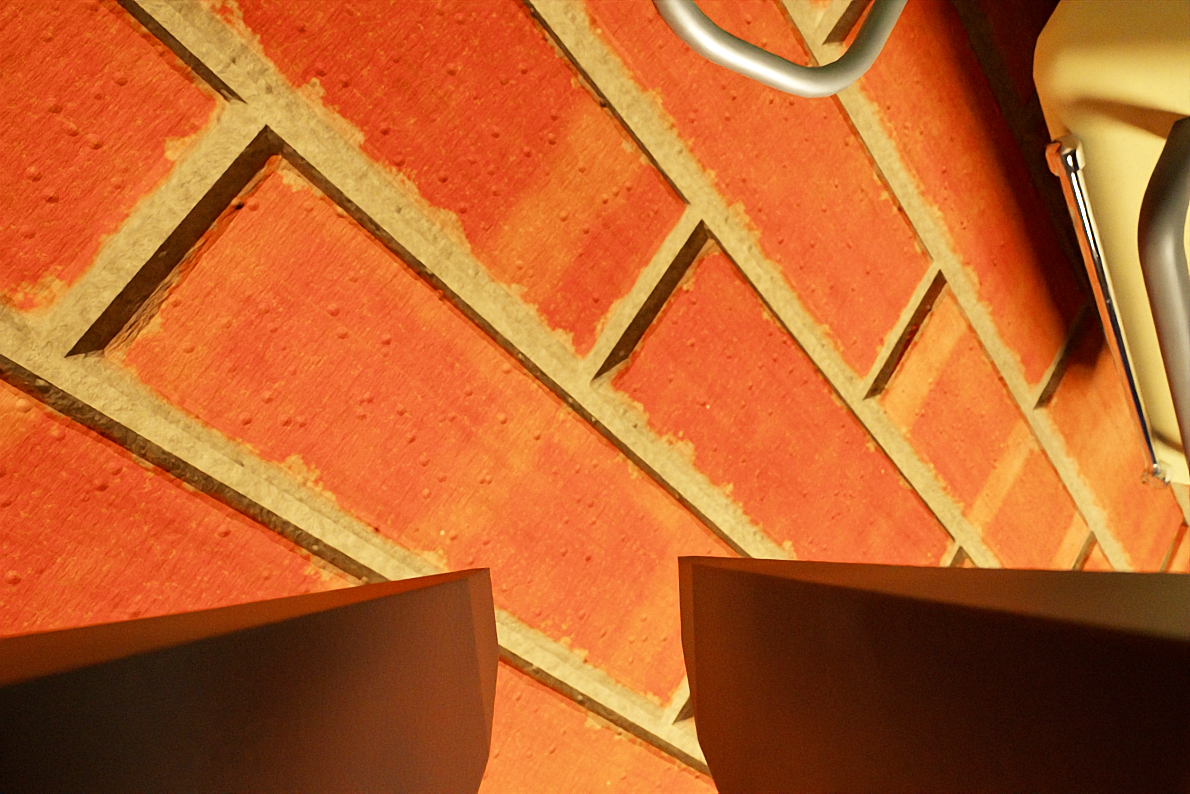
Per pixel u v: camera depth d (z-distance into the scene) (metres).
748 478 0.332
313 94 0.213
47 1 0.178
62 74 0.182
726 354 0.313
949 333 0.394
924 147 0.359
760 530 0.343
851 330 0.353
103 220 0.191
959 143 0.373
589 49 0.260
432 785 0.074
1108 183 0.307
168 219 0.202
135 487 0.205
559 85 0.253
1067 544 0.505
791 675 0.062
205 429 0.213
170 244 0.202
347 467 0.235
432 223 0.238
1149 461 0.426
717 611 0.078
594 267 0.272
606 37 0.260
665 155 0.285
